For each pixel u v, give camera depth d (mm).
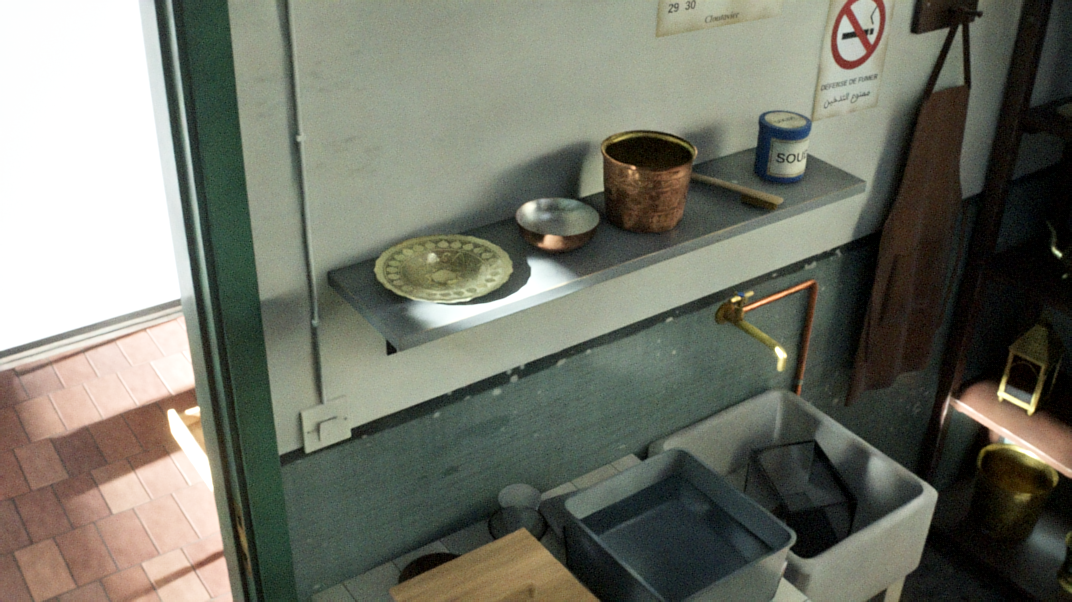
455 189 1766
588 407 2192
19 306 2375
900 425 3012
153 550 3151
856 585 2172
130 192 2417
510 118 1768
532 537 1906
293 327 1696
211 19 1396
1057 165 2918
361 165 1642
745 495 2004
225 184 1511
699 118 2023
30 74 2177
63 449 3511
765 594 1958
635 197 1786
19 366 3887
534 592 1780
